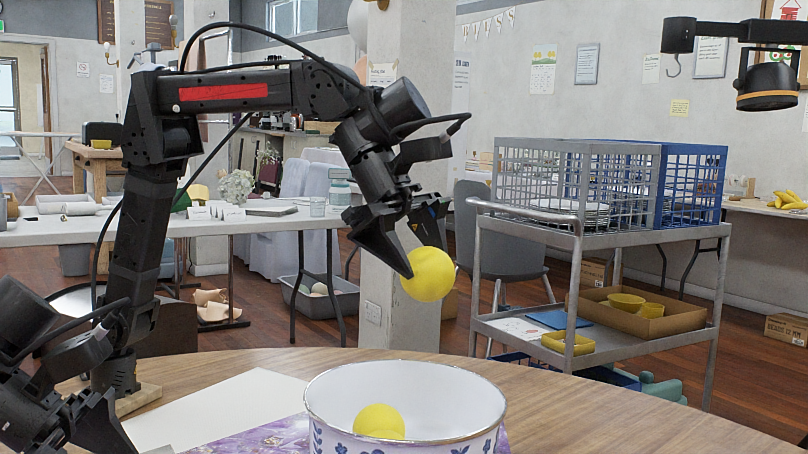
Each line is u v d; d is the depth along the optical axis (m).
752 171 4.389
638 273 5.175
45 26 10.639
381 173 0.789
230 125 3.491
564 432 0.928
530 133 6.105
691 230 2.088
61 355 0.592
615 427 0.947
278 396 1.021
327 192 4.853
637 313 2.413
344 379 0.888
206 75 0.843
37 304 0.611
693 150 2.068
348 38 8.884
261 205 3.087
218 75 0.838
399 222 2.512
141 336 0.960
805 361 3.500
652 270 5.083
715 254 4.642
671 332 2.192
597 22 5.391
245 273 4.926
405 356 1.207
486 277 2.807
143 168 0.888
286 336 3.574
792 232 4.196
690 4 4.695
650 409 1.010
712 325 2.260
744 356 3.540
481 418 0.864
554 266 5.582
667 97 4.891
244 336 3.548
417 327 2.635
